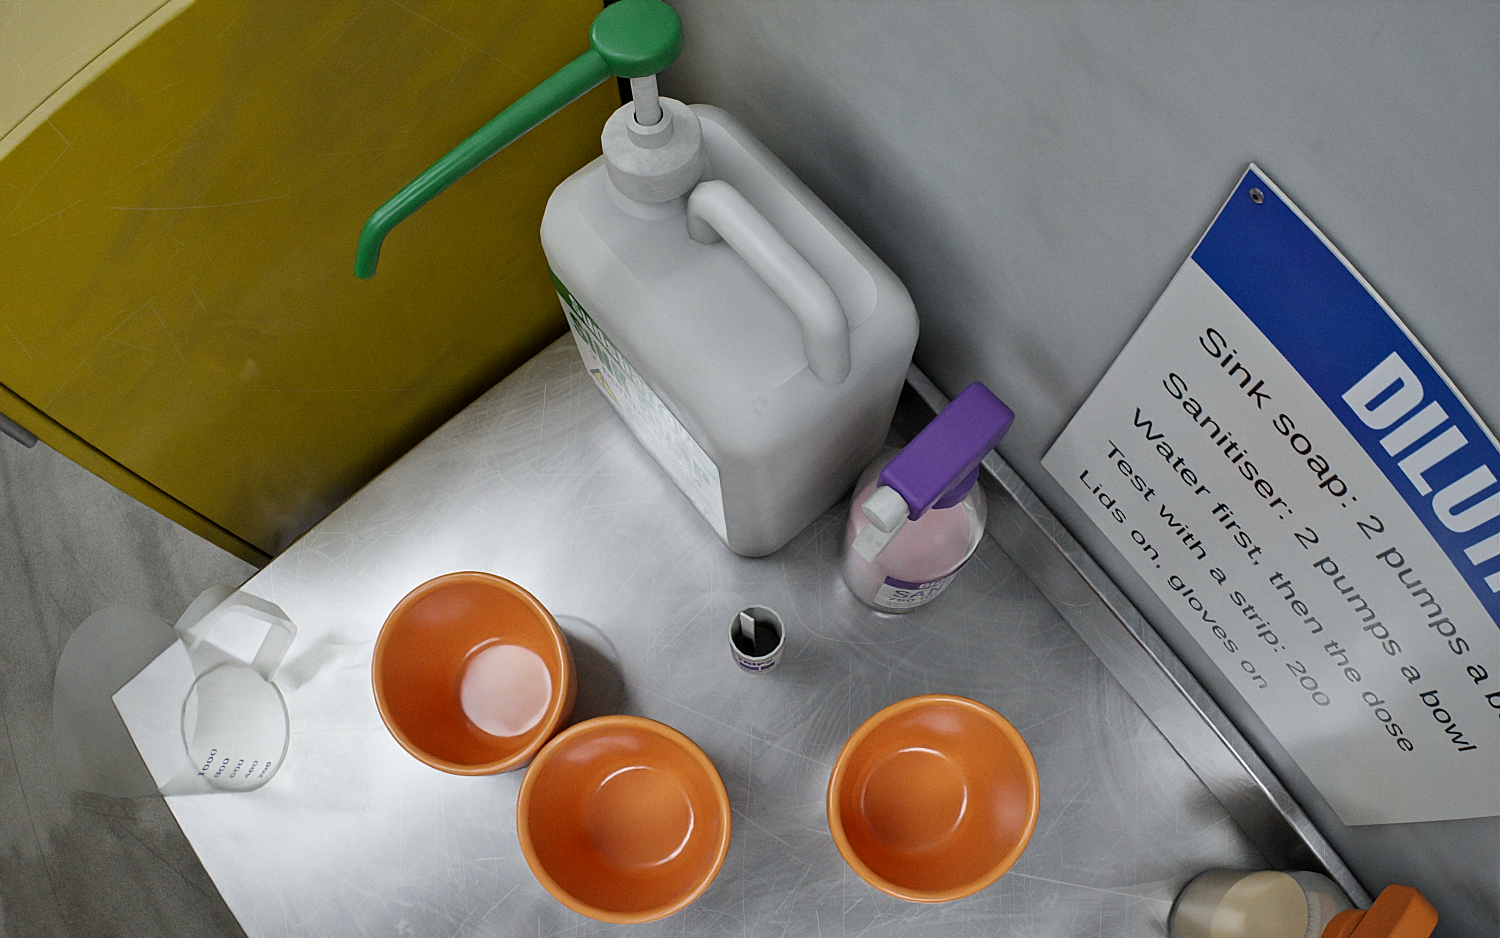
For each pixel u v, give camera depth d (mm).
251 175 501
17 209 390
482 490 701
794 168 610
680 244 497
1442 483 294
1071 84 353
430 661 626
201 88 430
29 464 1628
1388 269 271
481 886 607
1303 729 480
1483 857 379
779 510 582
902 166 501
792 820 622
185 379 582
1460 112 210
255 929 590
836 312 441
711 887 607
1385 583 353
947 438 457
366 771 633
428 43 521
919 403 642
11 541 1574
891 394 547
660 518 693
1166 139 328
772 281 444
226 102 449
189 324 550
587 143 701
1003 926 593
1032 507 608
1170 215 353
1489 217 221
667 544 686
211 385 606
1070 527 605
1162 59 303
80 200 419
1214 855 602
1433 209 240
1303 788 527
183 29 394
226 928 1345
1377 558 350
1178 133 321
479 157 396
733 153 515
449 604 608
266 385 651
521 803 533
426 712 608
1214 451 415
